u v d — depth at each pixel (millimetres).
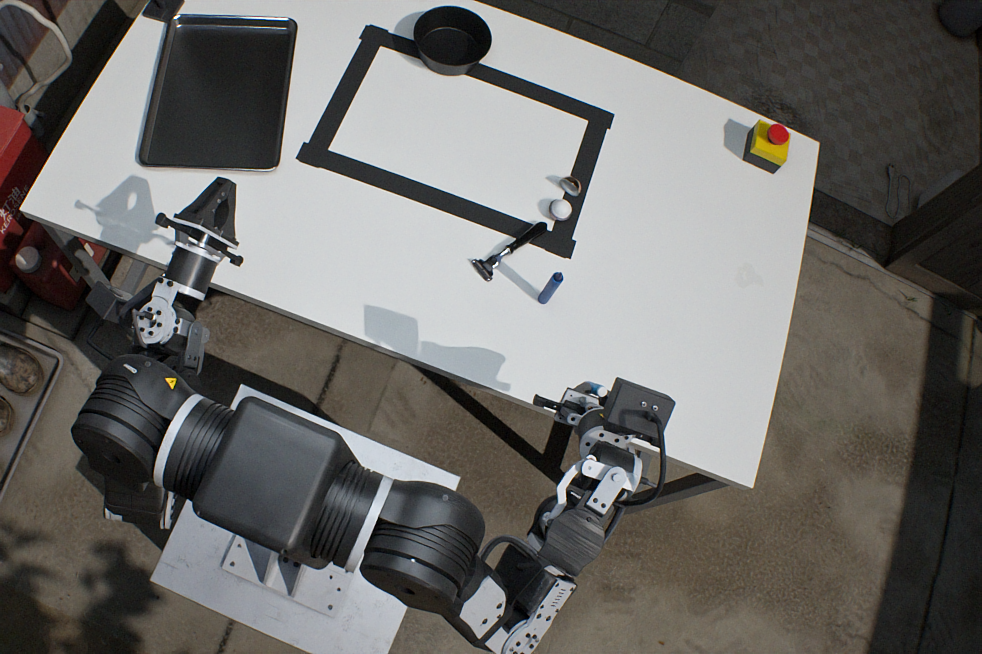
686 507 1978
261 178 1307
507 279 1291
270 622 1385
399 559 705
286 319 2033
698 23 1730
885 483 2035
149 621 1809
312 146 1330
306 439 705
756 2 2461
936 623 1936
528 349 1261
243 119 1334
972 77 2487
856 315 2167
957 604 1954
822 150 2312
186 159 1307
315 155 1326
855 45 2456
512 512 1944
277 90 1355
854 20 2491
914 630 1927
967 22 2441
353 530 711
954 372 2147
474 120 1367
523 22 1437
